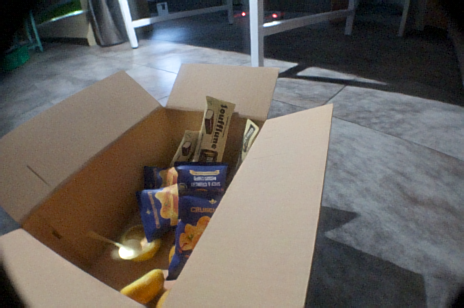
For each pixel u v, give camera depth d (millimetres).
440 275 332
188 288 194
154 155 507
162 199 400
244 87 466
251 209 243
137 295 288
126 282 361
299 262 169
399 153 591
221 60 1377
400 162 563
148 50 1793
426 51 1466
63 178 320
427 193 475
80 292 190
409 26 1983
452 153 576
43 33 3950
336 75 1073
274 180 266
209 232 242
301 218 203
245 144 424
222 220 250
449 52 1502
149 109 476
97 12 1937
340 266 371
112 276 370
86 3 2165
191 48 1706
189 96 497
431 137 640
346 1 2480
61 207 318
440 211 434
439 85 961
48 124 337
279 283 162
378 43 1617
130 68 1406
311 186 230
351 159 585
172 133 552
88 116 387
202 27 2576
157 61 1478
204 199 330
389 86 952
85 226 365
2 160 273
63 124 353
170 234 438
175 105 500
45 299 171
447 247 370
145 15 2705
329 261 380
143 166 480
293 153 295
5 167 273
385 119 733
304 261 168
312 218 197
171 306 185
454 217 417
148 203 401
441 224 410
